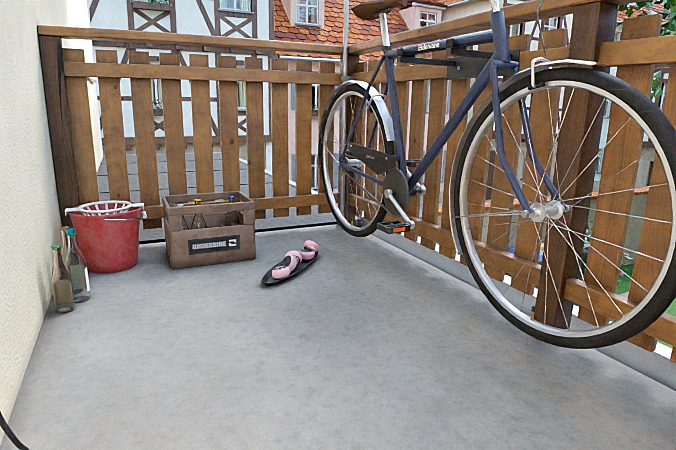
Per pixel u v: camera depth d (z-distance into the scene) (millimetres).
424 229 1915
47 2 2075
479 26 1500
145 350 1247
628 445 907
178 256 1870
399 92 2051
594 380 1138
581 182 1222
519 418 994
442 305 1581
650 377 1246
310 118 2420
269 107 13638
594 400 1057
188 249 1881
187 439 913
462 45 1278
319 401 1047
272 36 13030
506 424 974
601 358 1243
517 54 1368
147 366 1170
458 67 1611
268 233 2449
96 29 1838
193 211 1853
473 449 900
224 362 1200
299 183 2482
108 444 889
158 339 1309
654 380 1136
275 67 2272
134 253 1886
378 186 2306
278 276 1747
